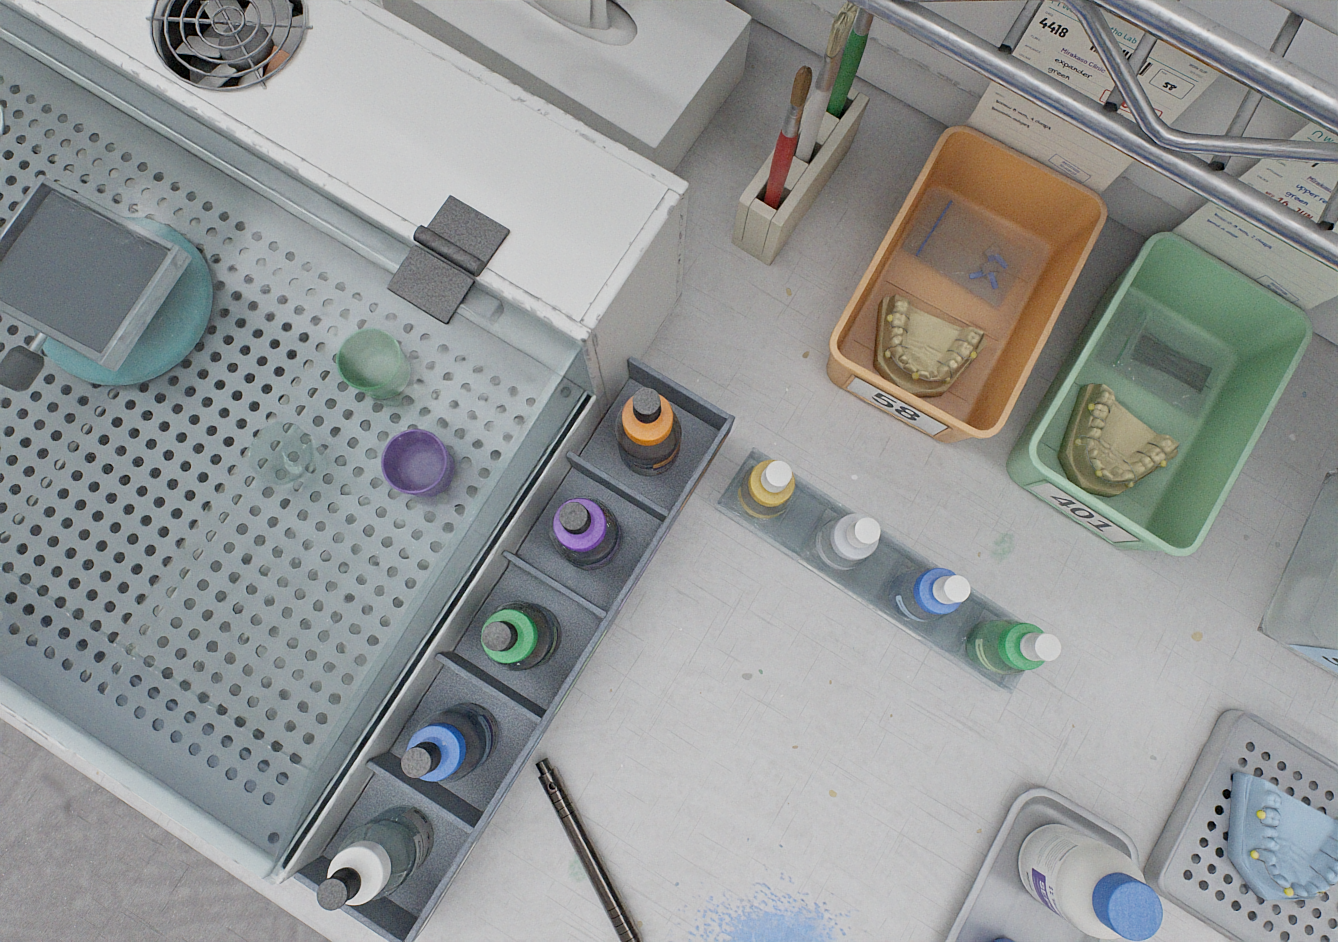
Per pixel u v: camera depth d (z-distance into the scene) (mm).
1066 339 579
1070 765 529
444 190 424
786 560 548
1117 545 547
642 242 421
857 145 601
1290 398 576
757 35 614
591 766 522
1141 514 556
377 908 478
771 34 615
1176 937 513
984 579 549
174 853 1286
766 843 517
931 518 555
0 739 1309
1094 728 534
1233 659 543
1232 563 554
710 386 567
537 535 537
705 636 538
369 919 462
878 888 514
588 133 431
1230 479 503
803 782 524
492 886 508
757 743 527
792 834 518
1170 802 527
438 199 424
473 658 523
